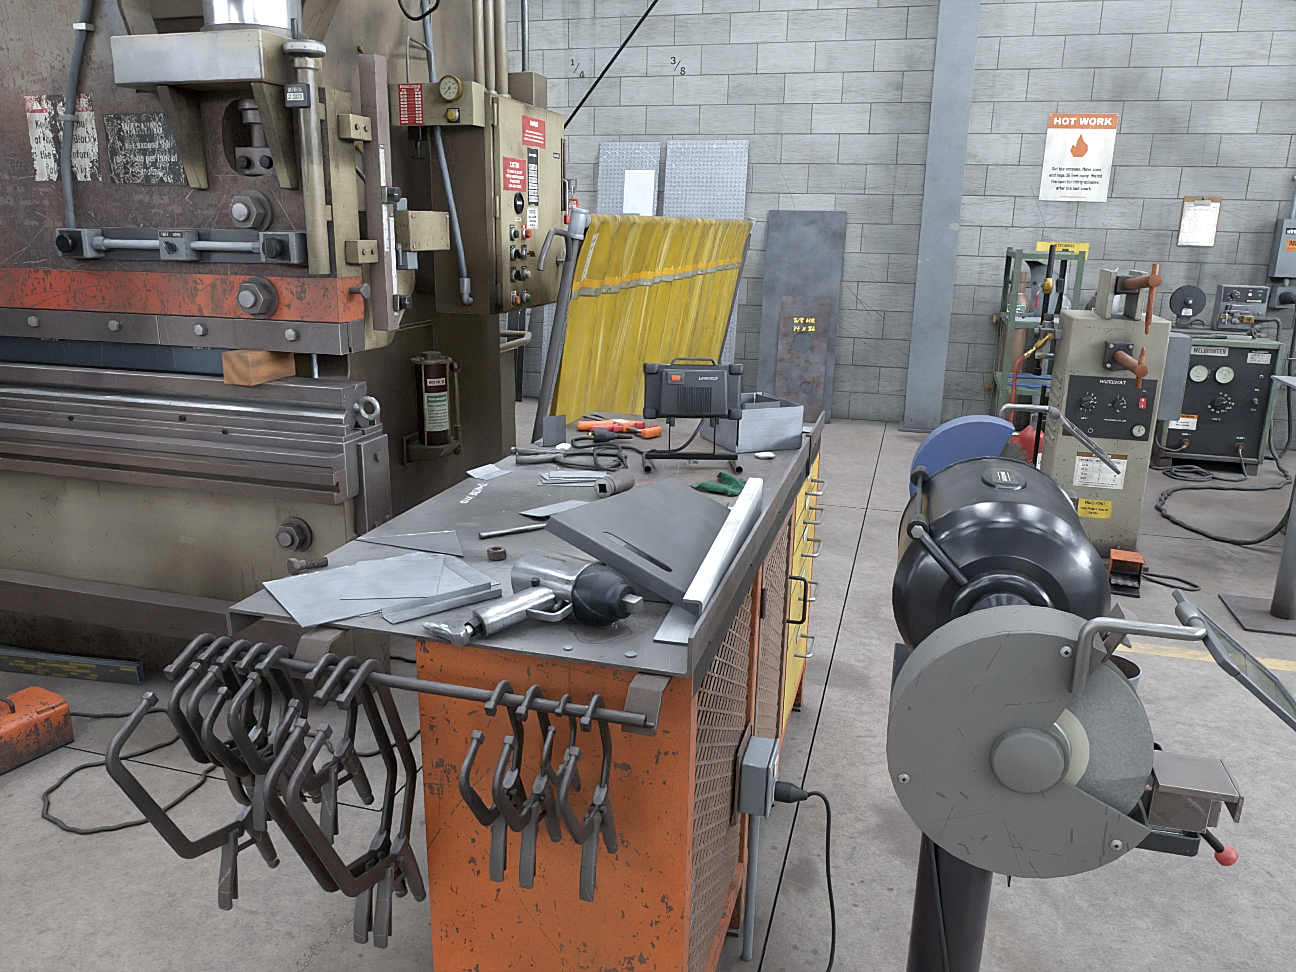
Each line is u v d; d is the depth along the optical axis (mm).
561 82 7199
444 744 1381
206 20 2433
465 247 3330
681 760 1280
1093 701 799
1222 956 1917
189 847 1339
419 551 1650
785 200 6975
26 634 3165
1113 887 2119
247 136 2645
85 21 2551
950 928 1357
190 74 2386
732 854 1828
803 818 2354
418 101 3148
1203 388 5738
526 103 3454
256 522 2786
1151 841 1073
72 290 2808
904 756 838
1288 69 5942
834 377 7203
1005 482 1200
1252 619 3582
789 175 6924
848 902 2062
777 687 2278
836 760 2613
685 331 4633
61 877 2086
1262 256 6240
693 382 2176
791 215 6976
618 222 3115
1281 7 5870
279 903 2025
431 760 1395
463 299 3331
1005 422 1655
